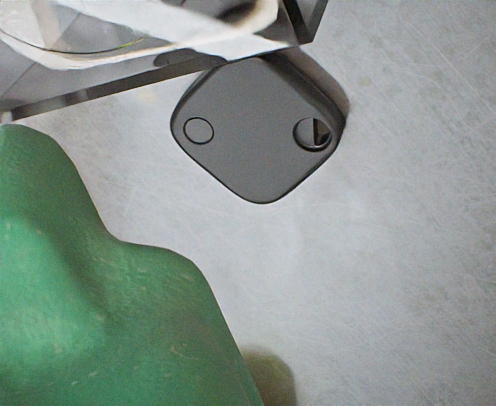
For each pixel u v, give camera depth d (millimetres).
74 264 65
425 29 297
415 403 369
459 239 331
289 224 341
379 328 355
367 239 338
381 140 318
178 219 348
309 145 317
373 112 314
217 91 311
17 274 62
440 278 340
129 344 61
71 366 61
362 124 317
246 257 351
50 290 63
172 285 67
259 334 367
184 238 352
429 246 334
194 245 353
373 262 342
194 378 57
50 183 67
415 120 313
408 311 349
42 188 66
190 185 341
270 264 350
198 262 356
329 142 314
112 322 64
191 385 57
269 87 307
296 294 355
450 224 328
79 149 342
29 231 62
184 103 316
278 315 361
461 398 364
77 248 66
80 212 69
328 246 342
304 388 376
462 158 316
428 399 367
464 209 325
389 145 319
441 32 296
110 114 333
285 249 346
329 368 368
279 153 318
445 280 340
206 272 357
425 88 306
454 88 305
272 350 369
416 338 354
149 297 66
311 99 307
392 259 340
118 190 347
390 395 369
